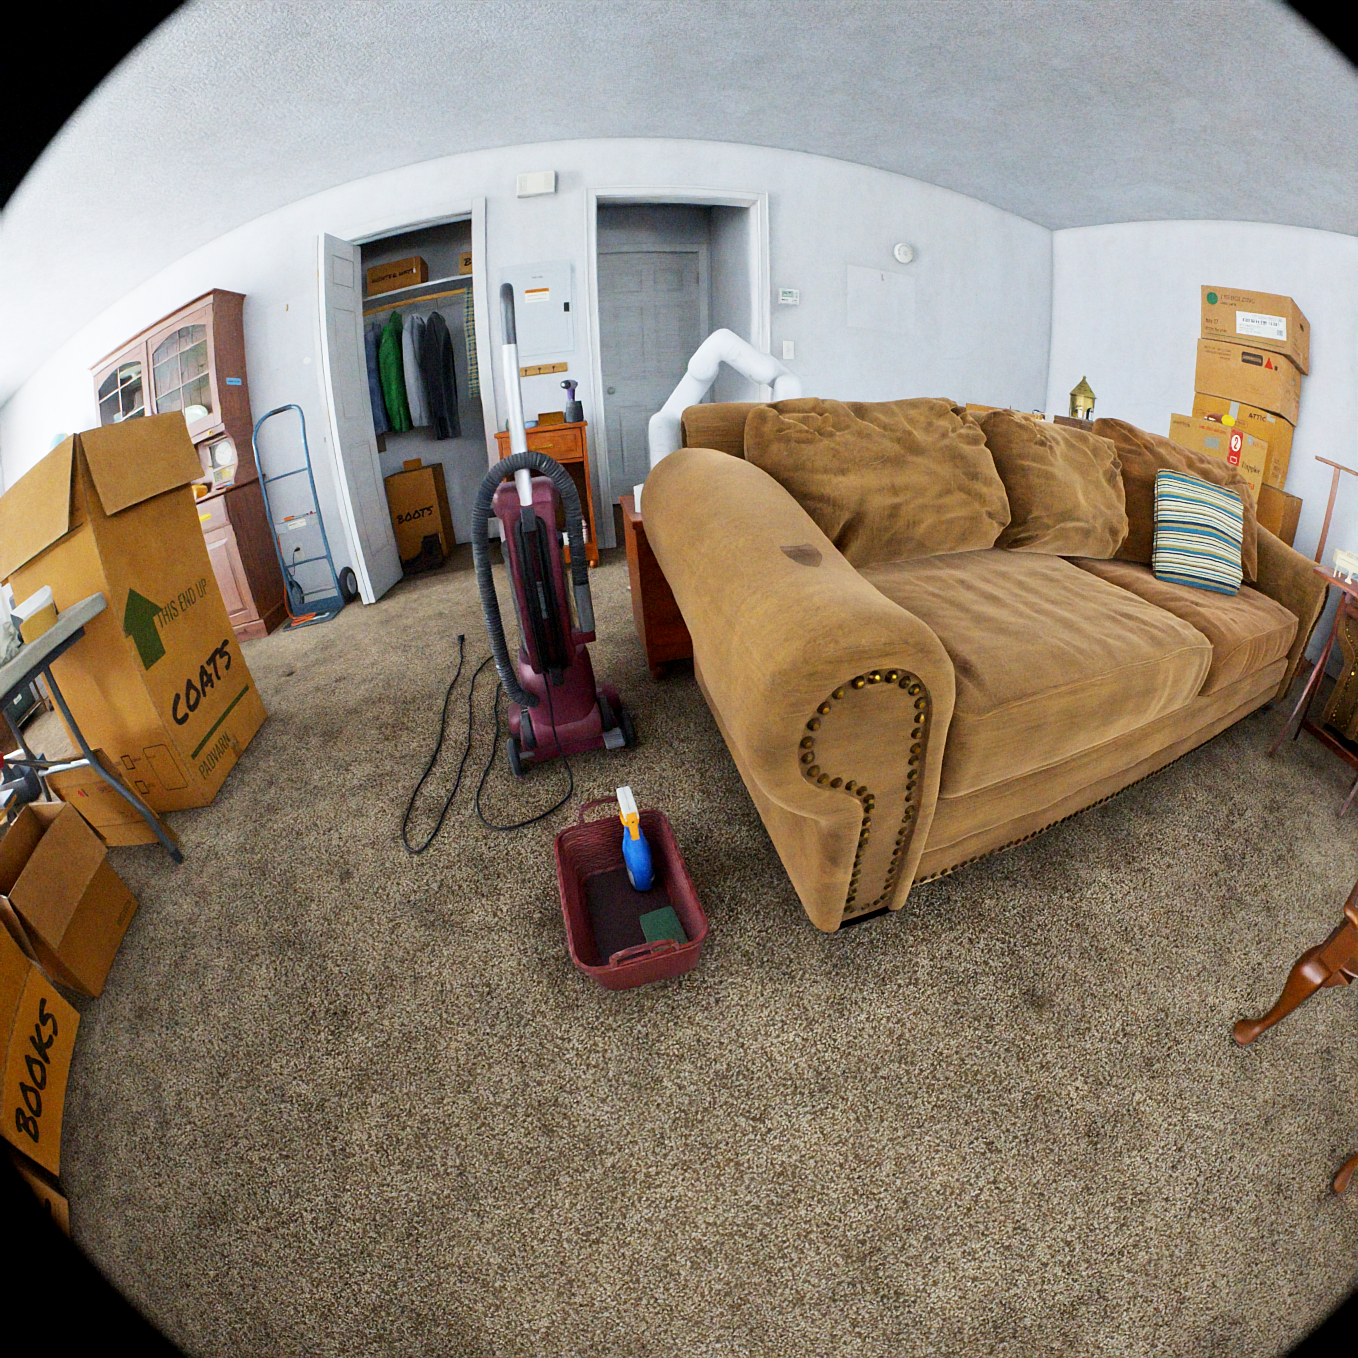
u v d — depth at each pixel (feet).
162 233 2.567
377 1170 1.407
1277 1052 1.452
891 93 4.269
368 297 6.870
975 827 2.663
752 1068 2.165
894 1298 1.070
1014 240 8.427
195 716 3.412
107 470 1.919
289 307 5.482
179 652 3.231
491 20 2.070
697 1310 1.083
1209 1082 1.528
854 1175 1.643
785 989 2.568
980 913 2.899
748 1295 1.155
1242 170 2.518
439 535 9.769
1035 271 8.929
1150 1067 1.760
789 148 6.561
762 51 3.488
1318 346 3.767
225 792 3.637
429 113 3.638
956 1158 1.652
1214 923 2.423
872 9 2.363
